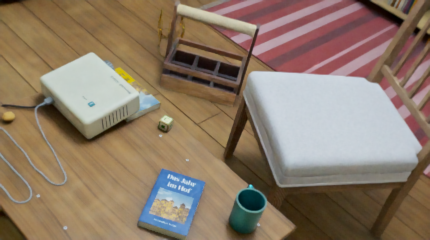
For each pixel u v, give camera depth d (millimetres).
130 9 2832
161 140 1515
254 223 1295
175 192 1346
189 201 1333
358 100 1806
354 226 1978
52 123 1476
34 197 1273
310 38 2989
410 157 1651
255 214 1264
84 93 1456
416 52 3127
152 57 2537
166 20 2823
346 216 2009
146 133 1524
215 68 2451
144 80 2387
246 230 1308
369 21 3312
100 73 1515
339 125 1675
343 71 2792
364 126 1699
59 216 1247
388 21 3369
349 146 1609
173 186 1360
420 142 2456
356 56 2942
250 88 1815
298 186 1595
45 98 1548
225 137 2208
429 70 1685
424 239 2005
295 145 1562
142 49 2570
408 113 2618
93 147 1439
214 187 1420
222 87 2455
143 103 1589
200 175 1443
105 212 1283
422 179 2267
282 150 1556
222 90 2332
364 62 2910
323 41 2994
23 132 1427
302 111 1692
